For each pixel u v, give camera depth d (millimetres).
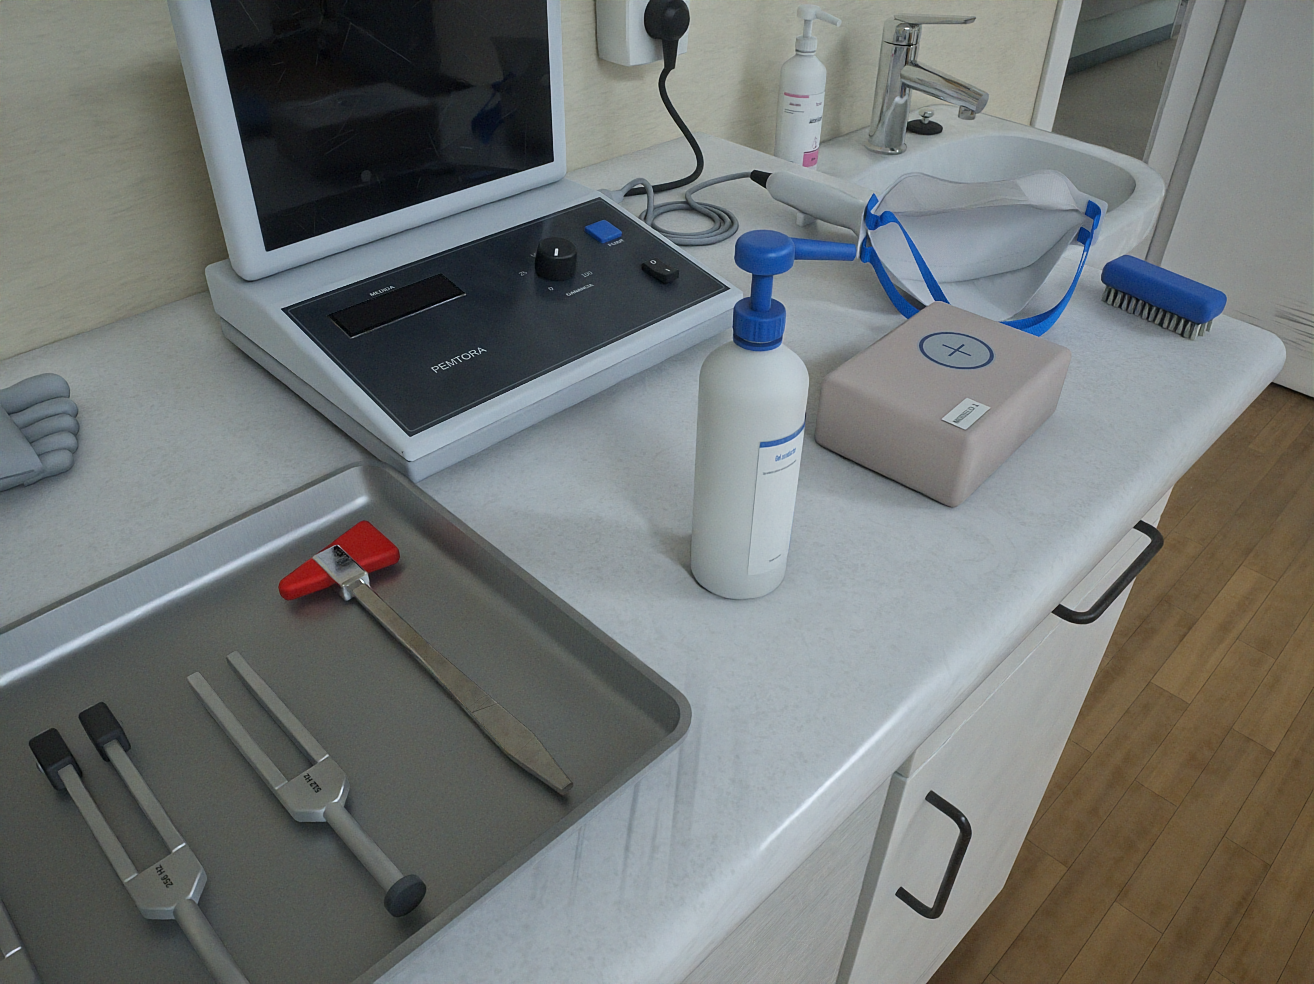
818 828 418
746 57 1084
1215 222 2346
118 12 637
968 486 561
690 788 417
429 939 337
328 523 544
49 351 690
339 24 590
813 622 495
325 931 362
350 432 592
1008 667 705
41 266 674
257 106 578
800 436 458
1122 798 1468
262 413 632
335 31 591
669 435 621
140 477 577
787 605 504
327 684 456
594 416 636
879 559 533
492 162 717
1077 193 739
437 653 459
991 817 939
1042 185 732
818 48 1164
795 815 411
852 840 615
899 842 709
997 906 1330
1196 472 2124
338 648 474
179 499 562
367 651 473
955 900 1014
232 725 421
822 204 848
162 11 656
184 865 365
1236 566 1885
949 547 542
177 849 371
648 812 407
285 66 579
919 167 1238
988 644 495
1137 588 1832
